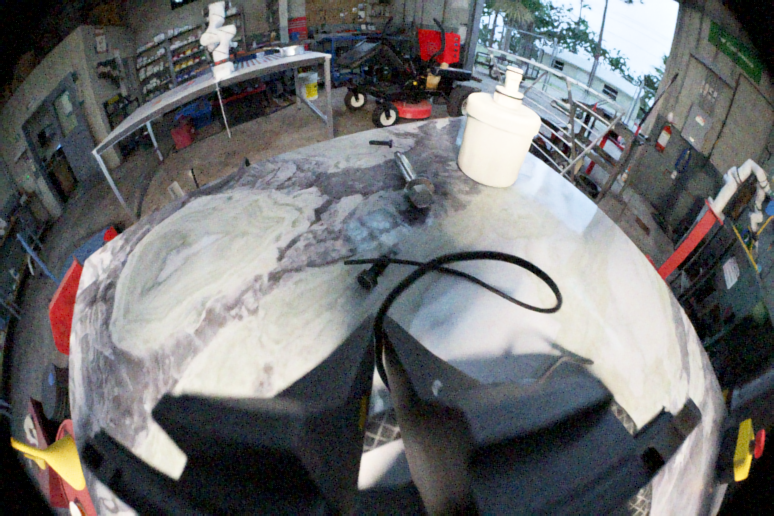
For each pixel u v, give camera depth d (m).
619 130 1.041
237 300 0.150
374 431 0.095
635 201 1.989
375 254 0.181
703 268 0.858
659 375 0.110
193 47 2.841
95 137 1.455
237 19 3.037
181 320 0.134
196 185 0.654
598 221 0.232
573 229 0.216
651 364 0.119
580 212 0.238
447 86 2.192
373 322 0.092
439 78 2.014
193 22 2.411
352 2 4.015
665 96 1.178
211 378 0.114
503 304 0.160
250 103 2.280
